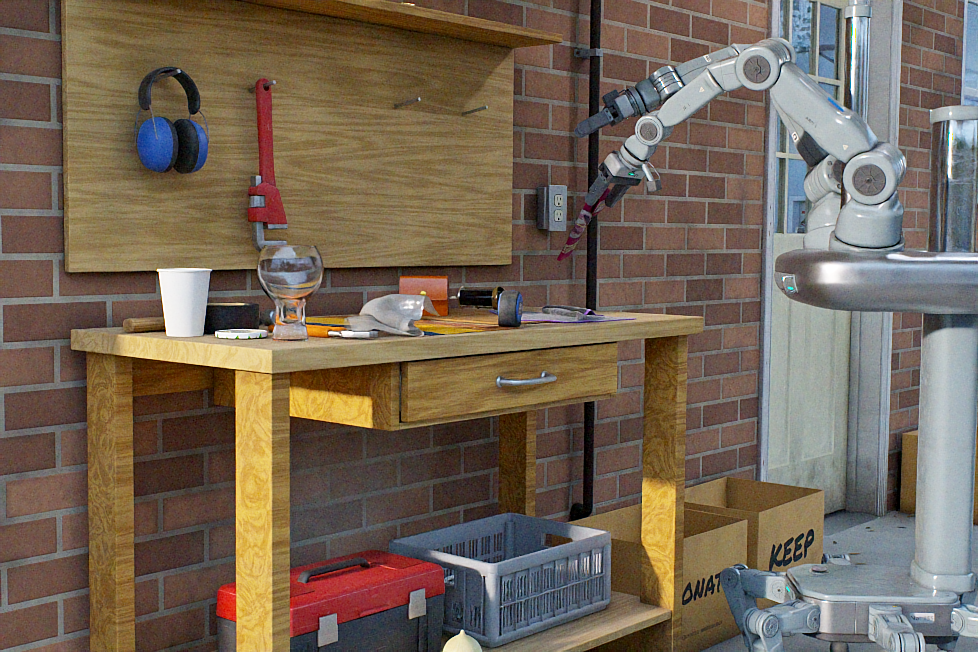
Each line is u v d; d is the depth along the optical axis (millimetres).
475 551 3215
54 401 2337
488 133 3133
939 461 2879
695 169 3858
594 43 3384
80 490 2386
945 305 2703
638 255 3664
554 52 3337
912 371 5089
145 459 2487
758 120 4113
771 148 4150
